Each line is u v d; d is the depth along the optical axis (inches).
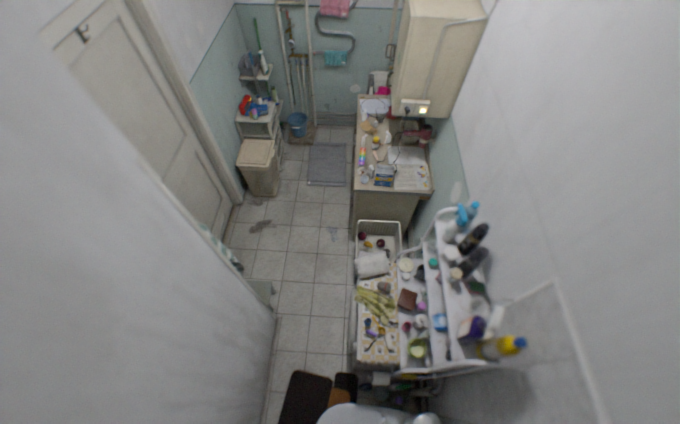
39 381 22.33
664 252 22.33
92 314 26.94
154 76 69.73
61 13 43.08
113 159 28.55
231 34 104.31
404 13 63.35
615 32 27.64
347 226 119.23
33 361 21.84
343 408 72.22
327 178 131.91
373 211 96.43
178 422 42.14
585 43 31.27
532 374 36.29
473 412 51.26
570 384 30.23
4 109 19.25
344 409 72.09
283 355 93.61
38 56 21.20
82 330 25.96
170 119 77.91
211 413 52.75
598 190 28.67
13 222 20.15
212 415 53.18
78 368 25.70
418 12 55.52
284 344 95.37
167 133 77.01
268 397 87.34
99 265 27.49
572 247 31.59
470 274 48.63
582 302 29.81
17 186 20.30
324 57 116.97
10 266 20.08
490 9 54.33
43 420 22.69
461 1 58.28
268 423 83.89
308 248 113.88
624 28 26.70
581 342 29.62
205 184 99.73
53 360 23.41
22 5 37.98
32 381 21.80
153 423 36.46
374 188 86.16
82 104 24.94
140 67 65.59
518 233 41.85
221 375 56.53
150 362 35.45
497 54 50.79
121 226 30.00
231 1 102.57
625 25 26.61
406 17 60.47
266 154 110.23
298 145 143.07
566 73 33.88
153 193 34.74
